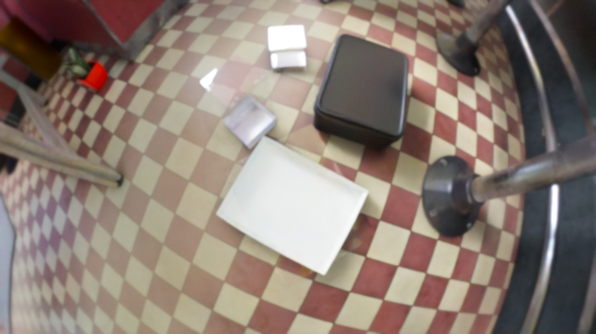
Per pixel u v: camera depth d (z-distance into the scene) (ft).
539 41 1.548
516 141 1.864
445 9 2.602
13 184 1.677
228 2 2.503
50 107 2.117
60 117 2.033
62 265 1.401
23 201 1.603
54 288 1.277
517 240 1.496
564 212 0.976
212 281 1.508
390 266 1.537
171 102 2.000
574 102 1.012
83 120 1.989
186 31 2.338
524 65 1.940
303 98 1.983
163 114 1.961
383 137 1.542
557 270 0.816
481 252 1.506
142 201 1.697
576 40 0.865
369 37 2.248
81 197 1.682
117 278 1.446
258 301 1.466
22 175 1.736
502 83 2.144
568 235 0.842
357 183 1.751
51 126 1.265
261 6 2.437
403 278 1.497
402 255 1.560
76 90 2.169
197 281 1.502
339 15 2.369
